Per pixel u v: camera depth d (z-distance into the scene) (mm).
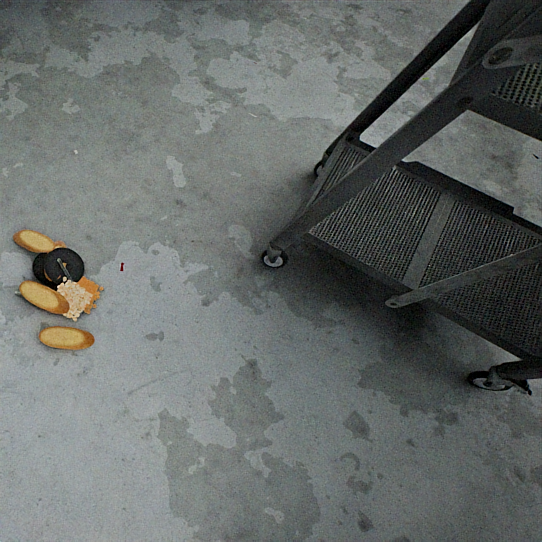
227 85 1151
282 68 1176
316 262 941
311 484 766
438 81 1156
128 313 895
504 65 411
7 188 1019
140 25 1244
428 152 1061
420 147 1067
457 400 824
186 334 877
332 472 774
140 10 1270
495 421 808
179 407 820
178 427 805
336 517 746
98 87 1148
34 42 1216
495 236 812
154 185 1023
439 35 663
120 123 1099
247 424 807
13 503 755
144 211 994
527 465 778
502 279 774
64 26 1243
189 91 1142
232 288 917
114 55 1196
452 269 782
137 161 1051
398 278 779
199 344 869
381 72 1170
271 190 1017
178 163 1048
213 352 862
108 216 989
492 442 794
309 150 1064
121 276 929
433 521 743
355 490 762
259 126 1094
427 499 756
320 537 734
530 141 1075
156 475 773
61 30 1236
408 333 877
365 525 741
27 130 1090
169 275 929
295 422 808
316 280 924
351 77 1162
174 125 1096
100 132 1087
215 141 1075
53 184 1024
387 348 865
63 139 1078
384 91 777
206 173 1036
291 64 1182
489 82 431
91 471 775
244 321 888
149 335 876
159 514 748
